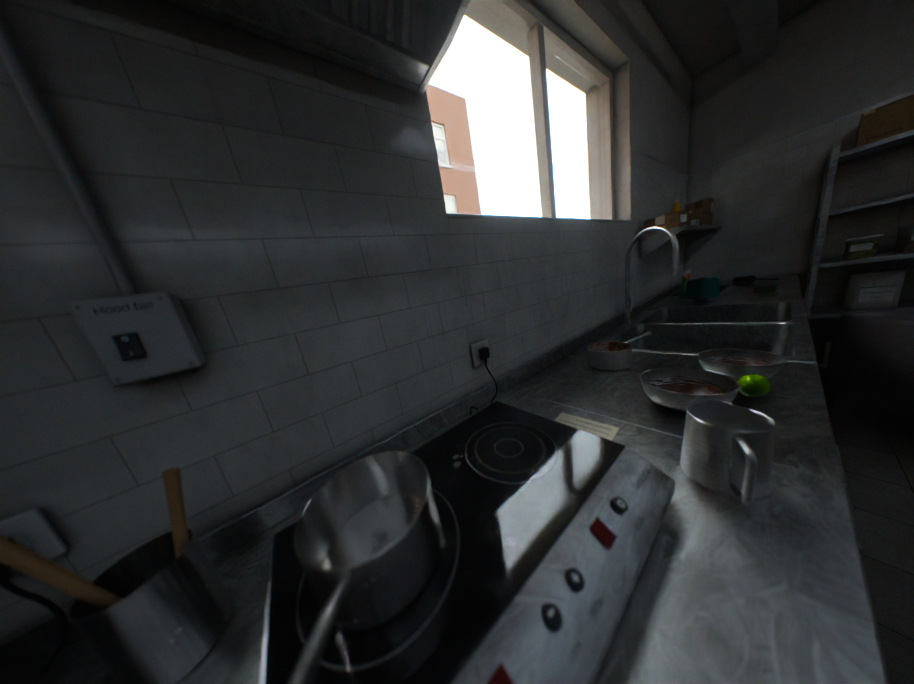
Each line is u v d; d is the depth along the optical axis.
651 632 0.260
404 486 0.416
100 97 0.345
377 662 0.228
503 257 0.871
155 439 0.405
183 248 0.405
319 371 0.544
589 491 0.359
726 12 1.554
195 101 0.399
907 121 1.369
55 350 0.341
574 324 1.225
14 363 0.323
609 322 1.435
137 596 0.269
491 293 0.850
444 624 0.246
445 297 0.734
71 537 0.363
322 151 0.512
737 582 0.285
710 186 2.191
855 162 1.654
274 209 0.472
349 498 0.389
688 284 1.737
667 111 1.802
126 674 0.272
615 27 1.226
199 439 0.437
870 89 1.556
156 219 0.385
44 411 0.340
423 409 0.721
